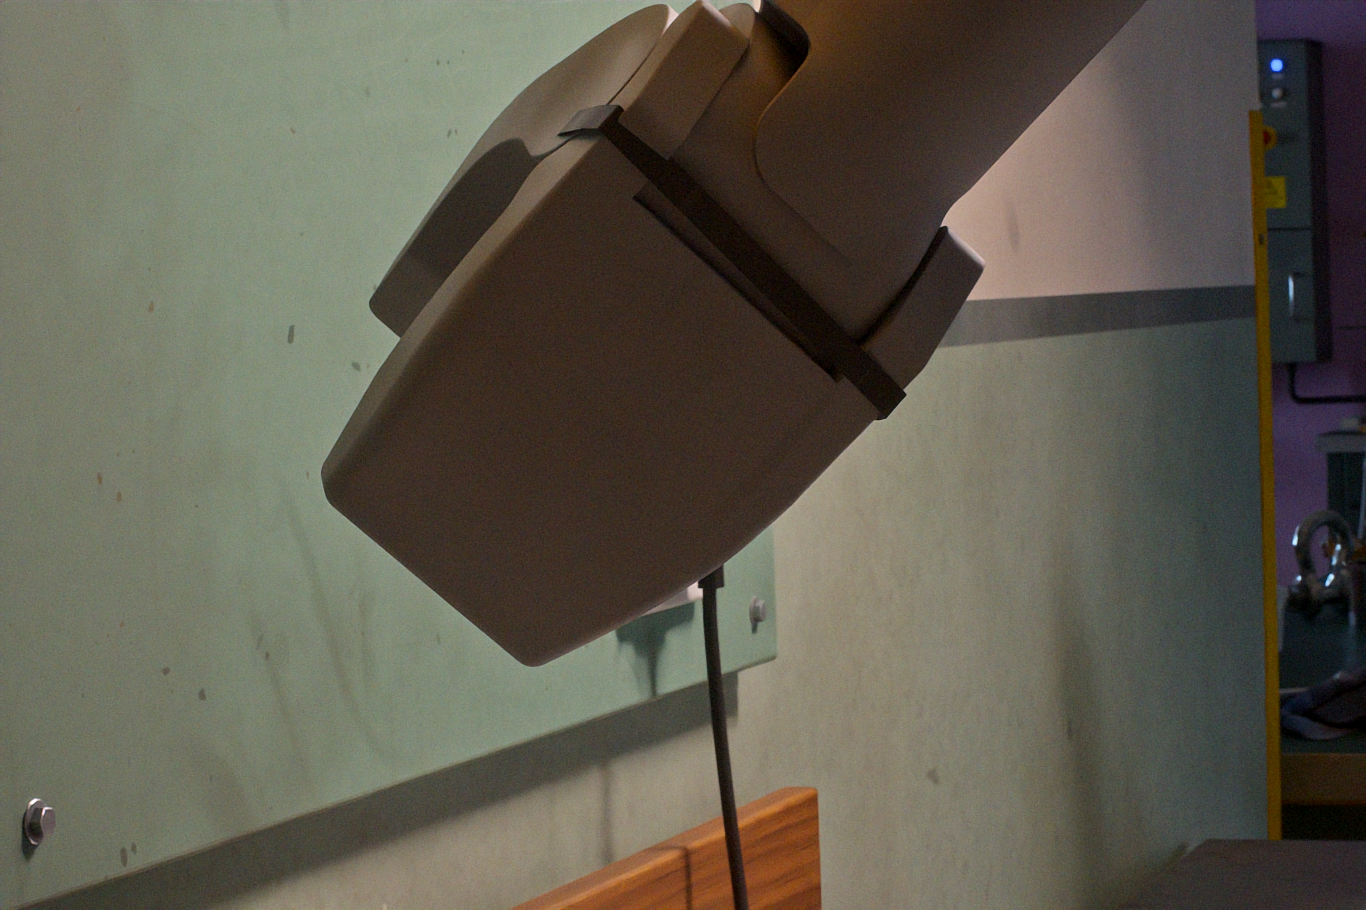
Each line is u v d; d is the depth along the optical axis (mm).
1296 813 2732
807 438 670
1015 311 1912
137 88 977
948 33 655
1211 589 2376
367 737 1109
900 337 668
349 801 1098
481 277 650
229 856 1061
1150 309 2216
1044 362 1968
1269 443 2564
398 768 1130
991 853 1853
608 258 653
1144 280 2202
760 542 1459
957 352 1804
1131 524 2158
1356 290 8276
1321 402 8263
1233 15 2484
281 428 1057
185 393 1001
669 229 658
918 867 1729
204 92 1014
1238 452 2467
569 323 655
